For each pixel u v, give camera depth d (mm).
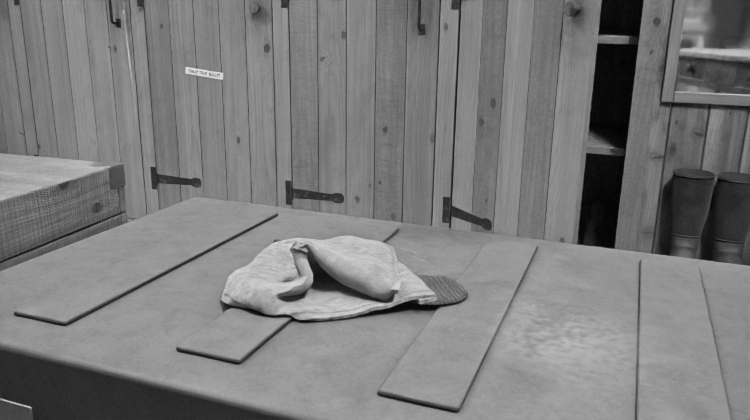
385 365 601
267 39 2321
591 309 725
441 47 2123
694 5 2369
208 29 2389
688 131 2492
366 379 577
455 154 2189
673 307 719
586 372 594
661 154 2544
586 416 528
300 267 711
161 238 935
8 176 1081
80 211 1098
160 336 649
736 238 2372
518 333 666
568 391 563
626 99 2524
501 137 1993
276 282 734
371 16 2175
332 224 1010
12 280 779
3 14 2685
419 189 2270
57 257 855
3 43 2723
